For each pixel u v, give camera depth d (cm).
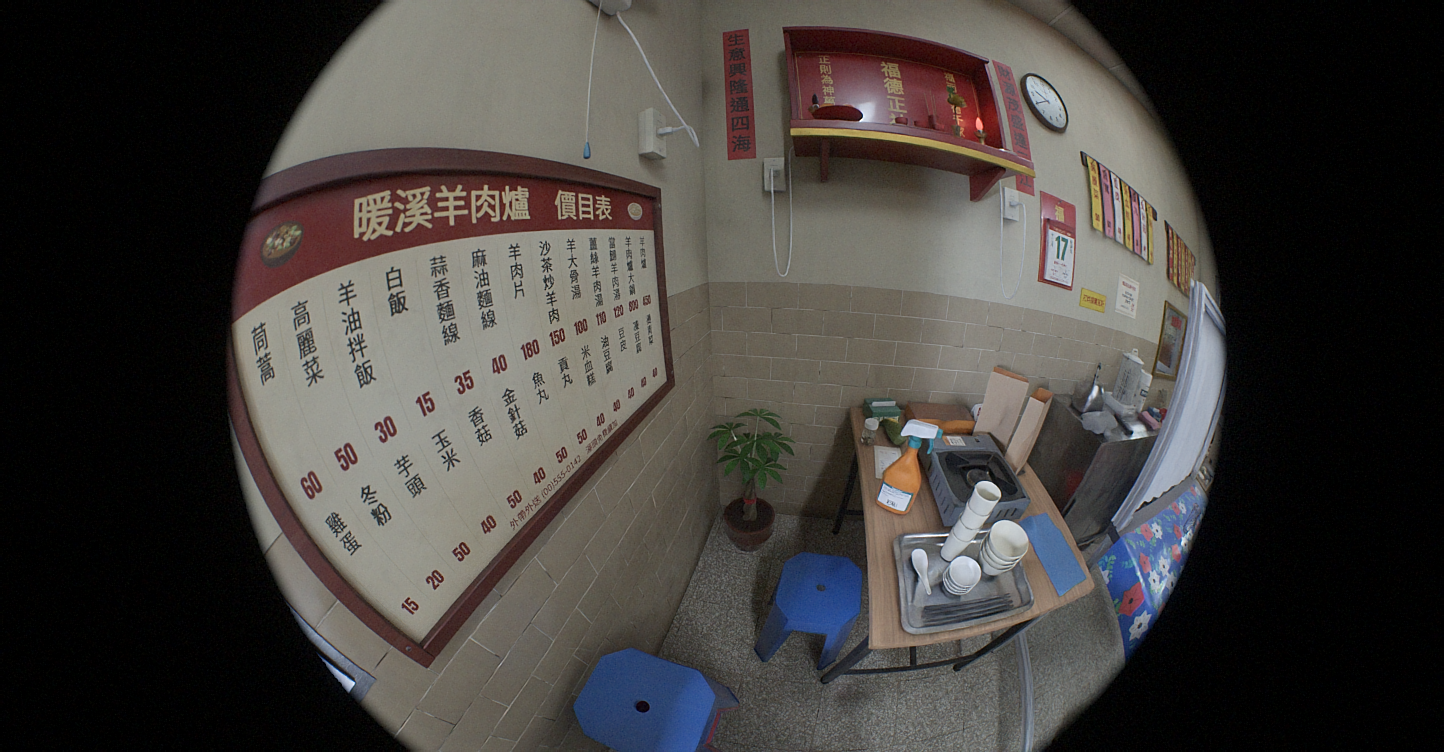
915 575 48.2
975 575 39.4
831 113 64.2
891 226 93.3
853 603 66.0
